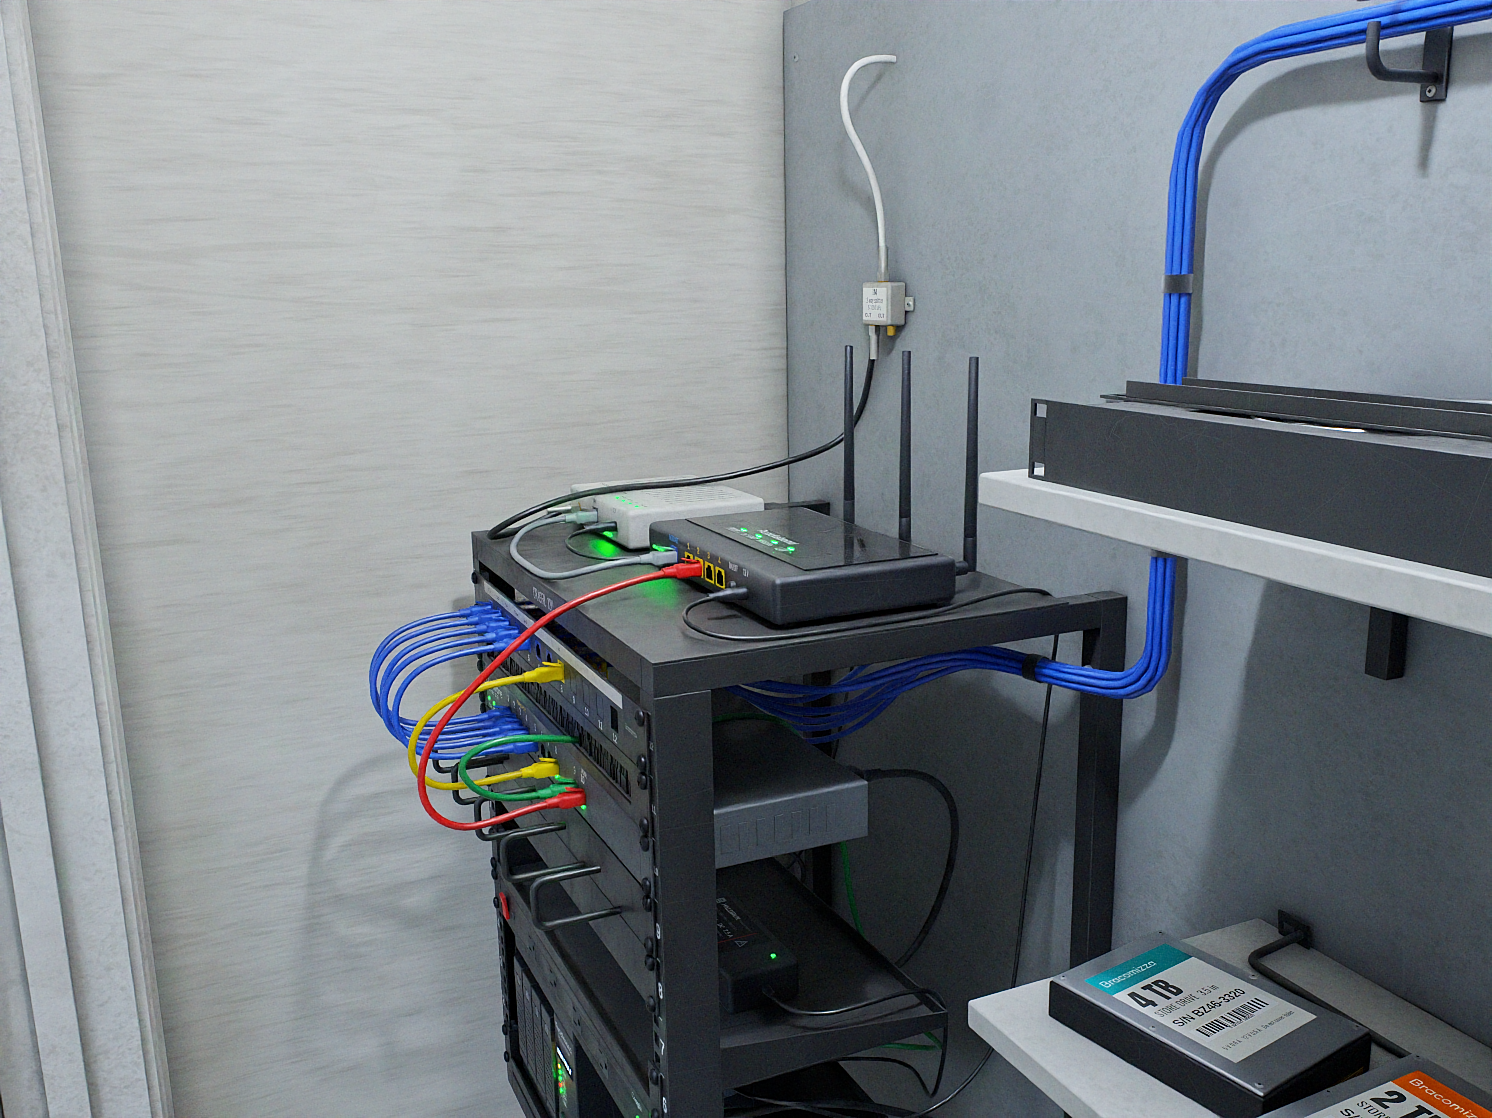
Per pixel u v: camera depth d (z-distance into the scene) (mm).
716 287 1457
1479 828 756
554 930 1218
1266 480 573
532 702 1139
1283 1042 726
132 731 1293
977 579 1060
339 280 1291
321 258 1280
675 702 862
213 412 1267
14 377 1104
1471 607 475
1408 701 790
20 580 1136
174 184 1214
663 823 876
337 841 1401
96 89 1174
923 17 1171
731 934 1130
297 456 1307
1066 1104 738
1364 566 515
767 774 996
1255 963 849
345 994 1438
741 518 1122
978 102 1111
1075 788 1095
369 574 1359
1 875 1176
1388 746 806
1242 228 866
